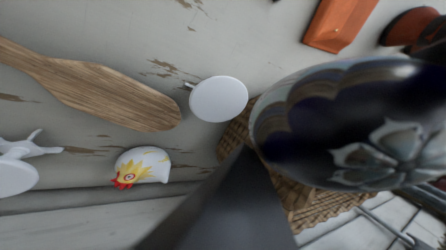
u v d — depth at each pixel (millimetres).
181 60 163
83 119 164
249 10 156
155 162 191
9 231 157
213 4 142
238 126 216
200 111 142
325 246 274
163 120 167
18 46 98
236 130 220
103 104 135
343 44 217
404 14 223
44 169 184
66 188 220
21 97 134
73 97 124
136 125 159
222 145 250
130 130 193
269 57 199
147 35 139
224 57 178
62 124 160
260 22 168
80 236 174
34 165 176
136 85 135
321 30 183
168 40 147
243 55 184
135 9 126
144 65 153
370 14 214
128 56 144
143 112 153
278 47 195
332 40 206
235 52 179
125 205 223
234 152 56
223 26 157
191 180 324
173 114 167
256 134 60
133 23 131
